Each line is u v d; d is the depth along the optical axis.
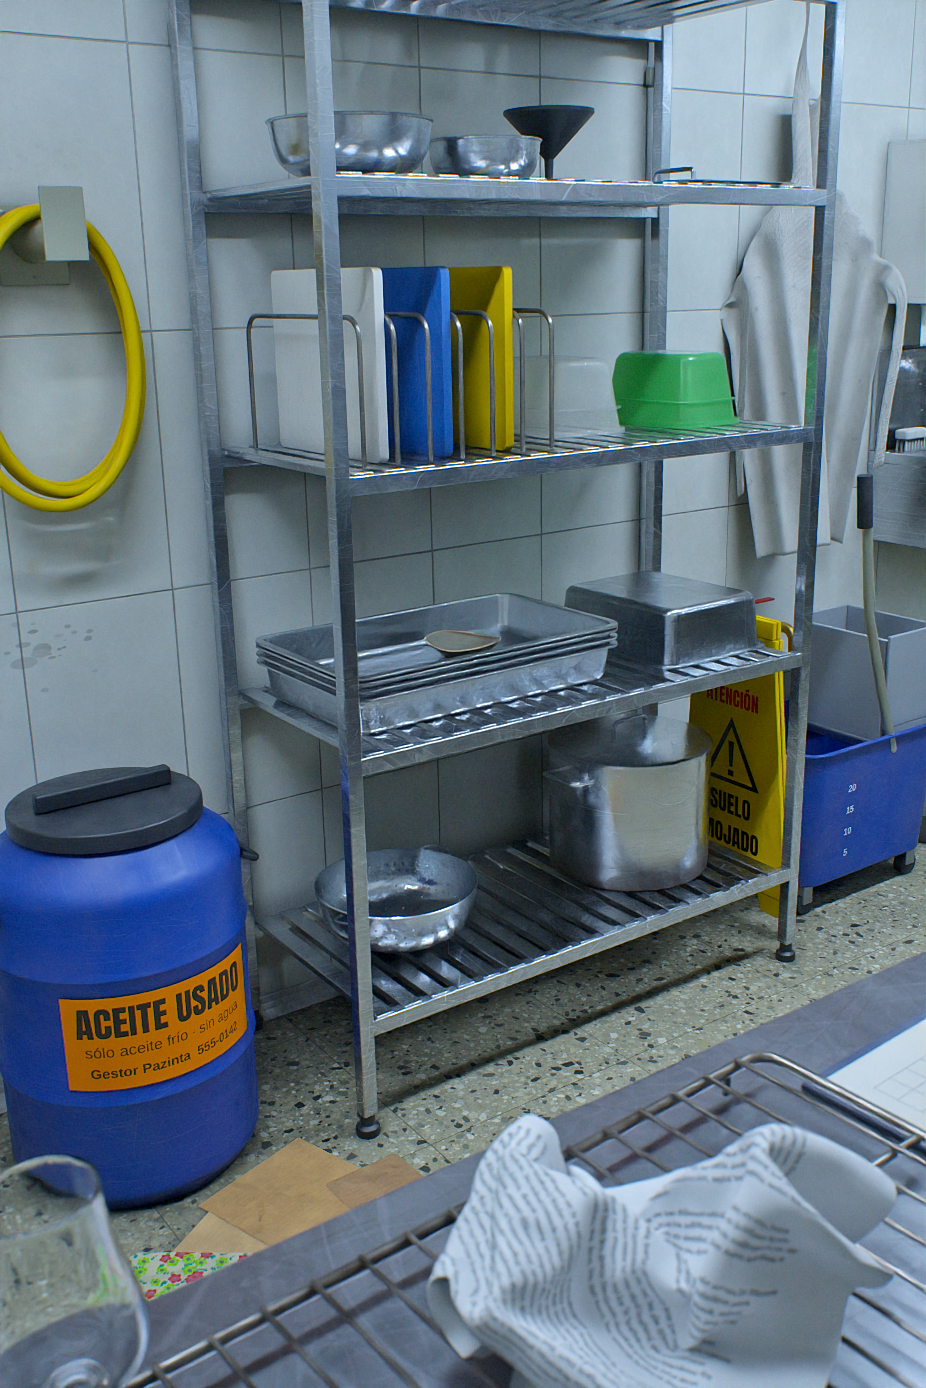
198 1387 0.498
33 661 2.079
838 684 2.889
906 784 2.868
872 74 2.828
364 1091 2.081
